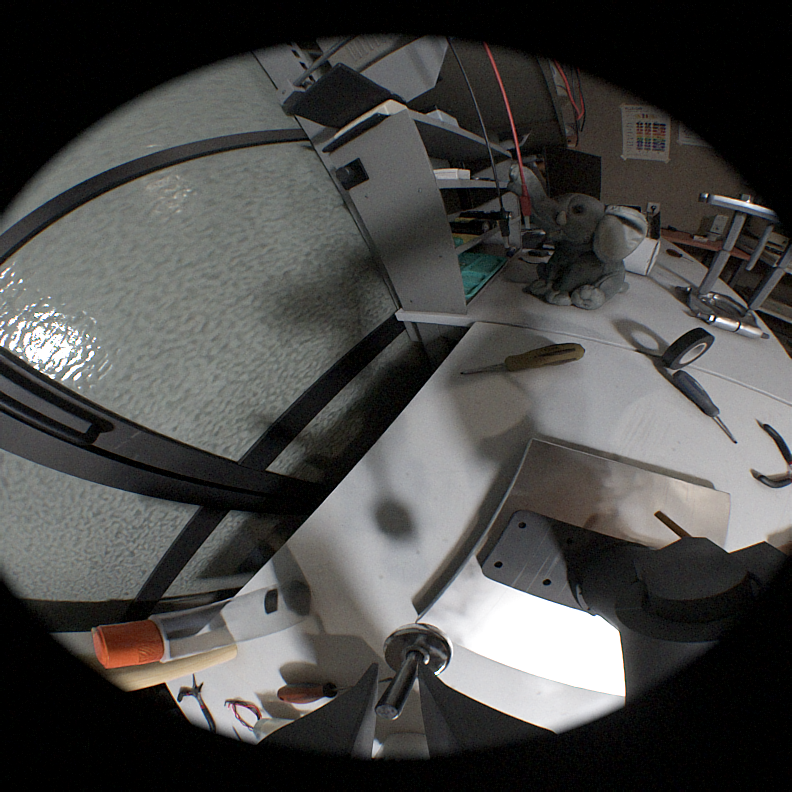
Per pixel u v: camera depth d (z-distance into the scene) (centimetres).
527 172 12.5
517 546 11.2
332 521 19.2
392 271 34.3
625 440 14.2
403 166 14.8
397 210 21.8
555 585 8.1
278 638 10.2
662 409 13.7
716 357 12.2
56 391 10.0
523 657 5.1
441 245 24.7
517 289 36.6
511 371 24.4
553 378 21.6
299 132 13.1
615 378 18.3
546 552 10.1
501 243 53.9
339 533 18.1
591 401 18.0
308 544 17.9
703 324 15.2
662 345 17.4
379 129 10.2
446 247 24.6
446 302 35.1
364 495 20.2
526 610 8.0
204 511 30.9
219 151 9.9
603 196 61.5
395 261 31.7
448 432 22.1
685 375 12.4
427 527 16.3
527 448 16.8
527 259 46.6
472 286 37.7
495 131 23.2
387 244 28.8
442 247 25.0
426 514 17.1
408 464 21.1
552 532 10.9
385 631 10.0
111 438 16.7
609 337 21.8
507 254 47.4
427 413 24.6
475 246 54.5
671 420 12.6
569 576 8.2
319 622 11.5
